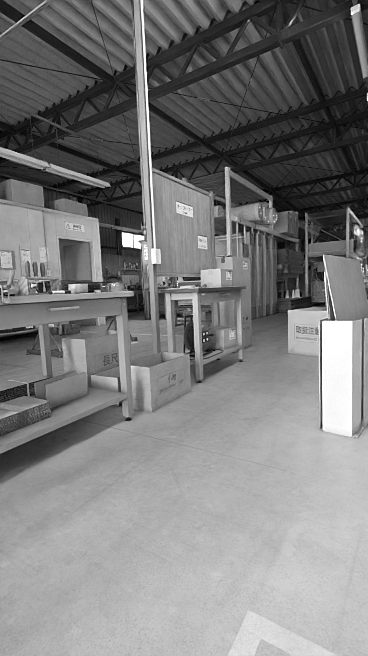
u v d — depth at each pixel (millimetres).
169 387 2417
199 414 2173
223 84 5470
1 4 3650
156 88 4682
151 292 2900
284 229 9854
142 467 1555
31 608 888
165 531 1140
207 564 998
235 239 8006
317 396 2419
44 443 1855
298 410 2168
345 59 5108
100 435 1923
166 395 2386
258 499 1287
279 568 974
